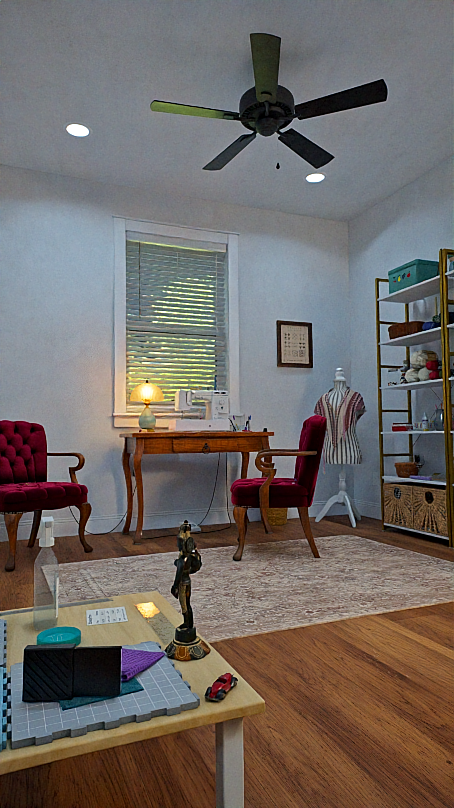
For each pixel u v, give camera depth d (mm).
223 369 4676
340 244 5141
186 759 1248
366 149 3879
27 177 4108
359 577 2763
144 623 1358
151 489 4320
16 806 1108
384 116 3489
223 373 4660
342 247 5148
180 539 1178
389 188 4490
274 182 4349
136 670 1025
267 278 4826
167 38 2797
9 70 3035
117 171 4150
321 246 5060
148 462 4324
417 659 1780
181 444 3839
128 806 1098
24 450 3605
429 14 2676
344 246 5157
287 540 3770
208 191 4493
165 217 4499
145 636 1270
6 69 3028
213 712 925
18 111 3403
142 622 1365
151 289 4483
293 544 3601
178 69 3025
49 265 4128
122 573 2893
